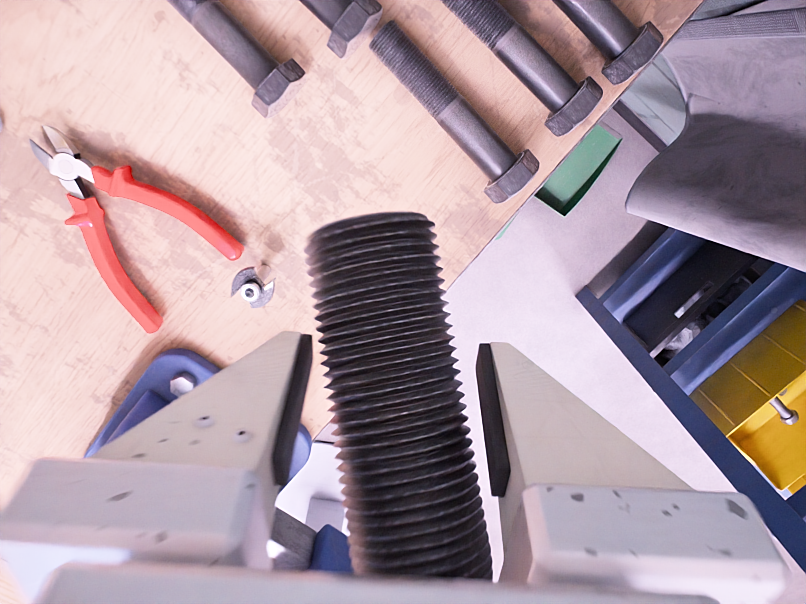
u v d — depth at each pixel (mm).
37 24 381
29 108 400
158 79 393
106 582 52
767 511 681
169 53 387
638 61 354
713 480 1591
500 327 1432
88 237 411
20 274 443
